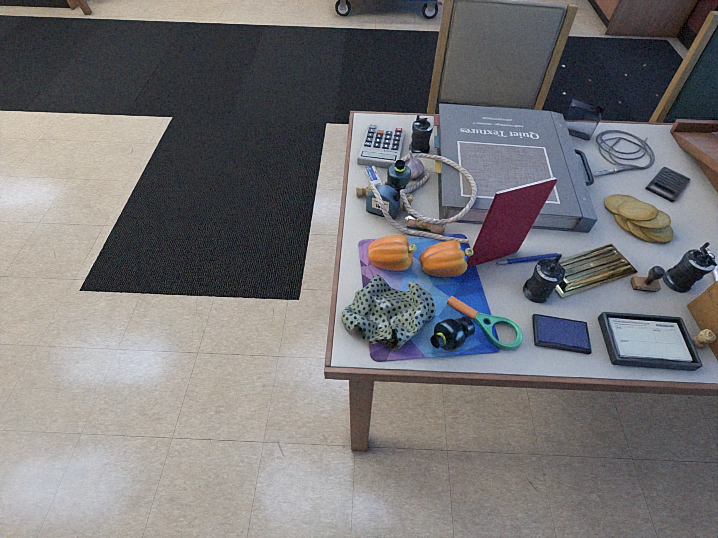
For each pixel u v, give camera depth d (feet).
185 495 4.193
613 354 2.442
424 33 10.246
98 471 4.309
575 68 9.364
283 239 6.205
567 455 4.485
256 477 4.303
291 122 7.954
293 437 4.545
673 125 3.804
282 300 5.590
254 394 4.821
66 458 4.378
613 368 2.446
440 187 3.329
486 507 4.178
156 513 4.096
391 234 3.039
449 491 4.258
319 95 8.525
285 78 8.891
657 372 2.436
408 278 2.793
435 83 5.060
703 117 5.086
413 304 2.584
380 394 4.848
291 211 6.552
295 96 8.487
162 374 4.944
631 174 3.486
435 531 4.048
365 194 3.246
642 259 2.942
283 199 6.708
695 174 3.501
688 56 4.581
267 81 8.807
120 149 7.413
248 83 8.747
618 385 2.389
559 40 4.546
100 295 5.585
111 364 5.007
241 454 4.432
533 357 2.478
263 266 5.899
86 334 5.238
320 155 7.390
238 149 7.442
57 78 8.728
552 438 4.588
